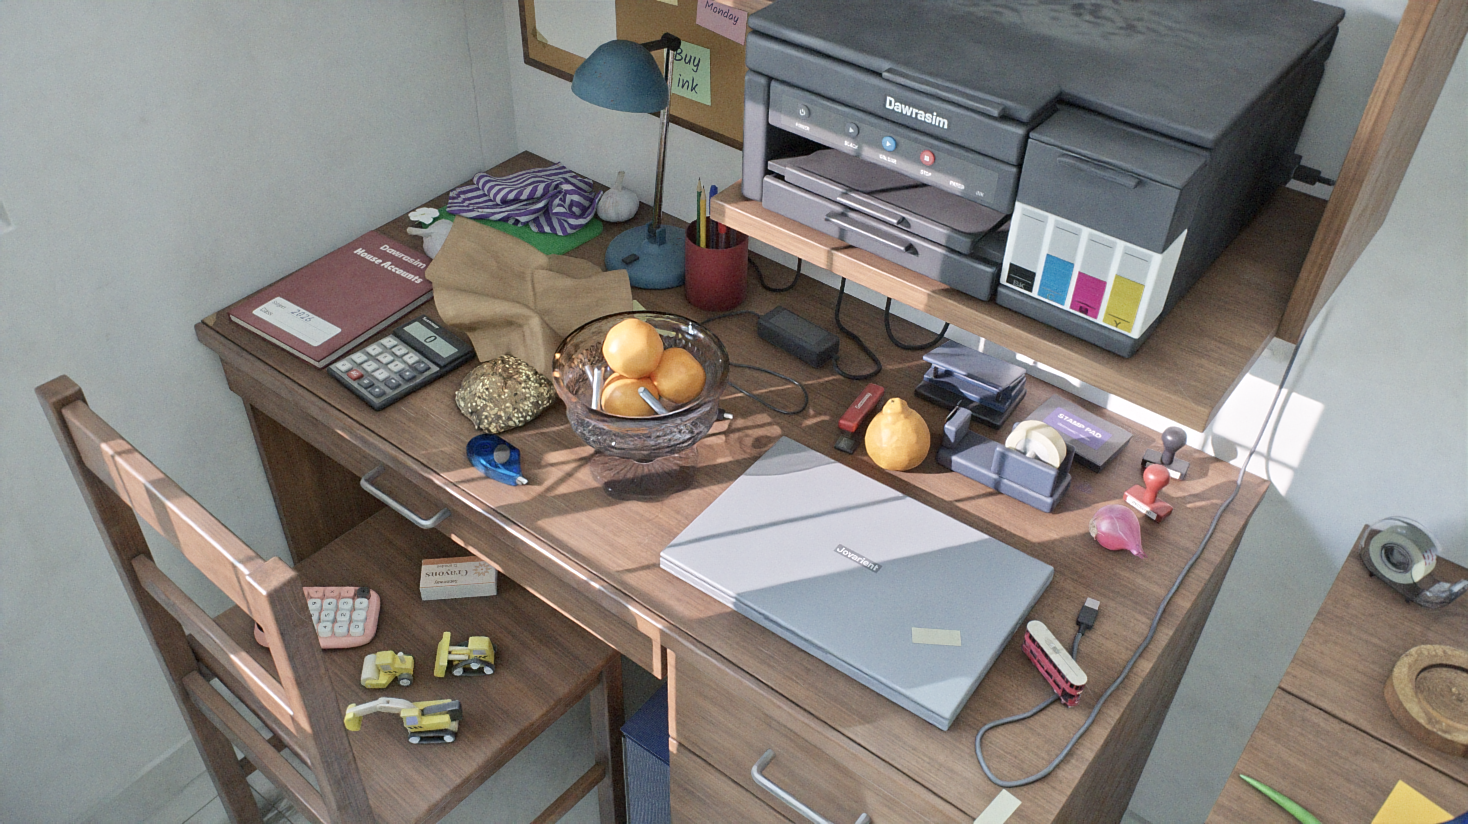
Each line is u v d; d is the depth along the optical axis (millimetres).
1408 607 1215
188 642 1489
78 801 1730
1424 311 1152
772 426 1398
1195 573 1242
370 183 1678
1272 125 981
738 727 1203
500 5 1732
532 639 1538
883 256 1020
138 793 1800
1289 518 1360
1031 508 1307
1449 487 1226
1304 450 1305
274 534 1814
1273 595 1428
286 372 1452
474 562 1601
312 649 1102
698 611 1190
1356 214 936
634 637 1243
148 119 1383
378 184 1690
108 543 1350
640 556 1243
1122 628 1186
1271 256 1050
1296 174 1056
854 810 1146
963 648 1132
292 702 1147
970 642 1138
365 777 1386
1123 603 1210
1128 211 864
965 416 1334
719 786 1295
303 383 1438
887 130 958
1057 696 1119
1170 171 842
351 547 1649
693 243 1510
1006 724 1099
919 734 1089
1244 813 1038
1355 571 1249
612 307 1485
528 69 1773
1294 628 1433
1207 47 960
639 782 1620
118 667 1684
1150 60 940
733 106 1541
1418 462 1233
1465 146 1059
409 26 1620
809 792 1182
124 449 1171
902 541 1233
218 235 1520
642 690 2024
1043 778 1058
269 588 1032
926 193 1018
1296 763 1076
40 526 1492
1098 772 1210
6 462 1421
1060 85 906
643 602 1197
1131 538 1241
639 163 1727
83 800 1736
